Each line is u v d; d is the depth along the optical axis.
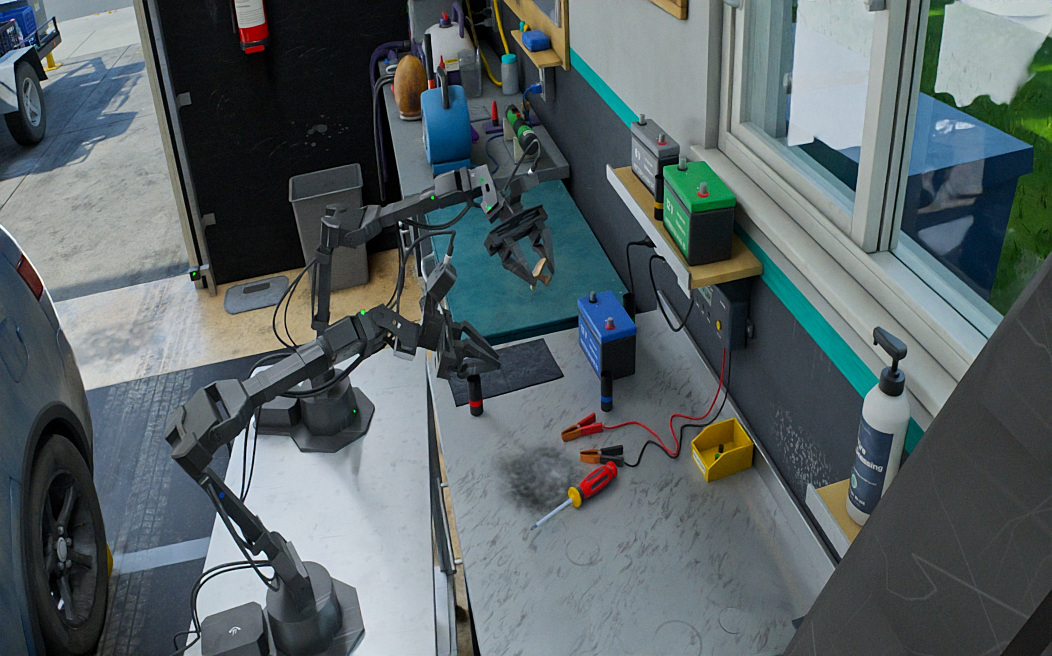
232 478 1.699
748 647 1.187
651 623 1.241
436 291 1.231
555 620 1.262
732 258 1.409
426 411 1.838
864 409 0.965
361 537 1.541
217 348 3.706
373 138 4.079
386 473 1.682
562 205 2.443
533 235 1.578
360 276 4.048
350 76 3.922
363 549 1.516
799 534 1.339
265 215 4.105
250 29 3.555
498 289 2.079
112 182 5.571
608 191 2.283
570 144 2.645
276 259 4.217
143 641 2.384
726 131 1.527
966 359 0.922
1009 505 0.114
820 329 1.218
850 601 0.139
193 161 3.899
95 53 9.086
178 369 3.590
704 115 1.549
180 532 2.759
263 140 3.945
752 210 1.356
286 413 1.792
